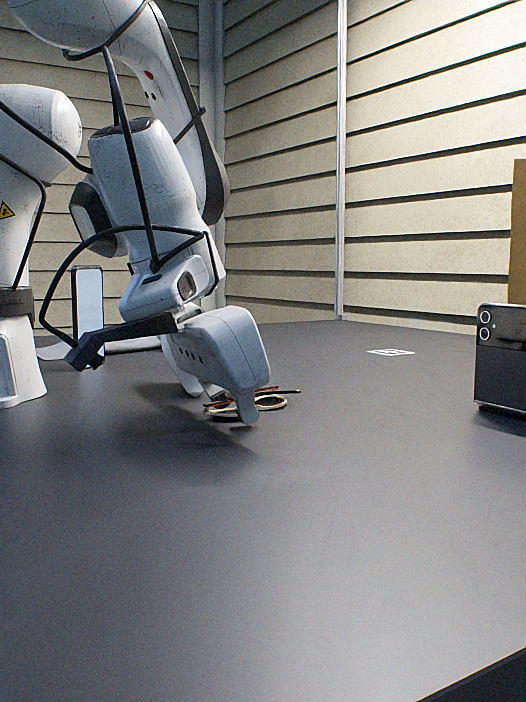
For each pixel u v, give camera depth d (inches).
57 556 15.00
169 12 102.74
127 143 19.77
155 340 54.02
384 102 75.19
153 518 17.33
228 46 103.76
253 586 13.66
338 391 34.72
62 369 41.75
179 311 28.88
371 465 21.95
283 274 95.56
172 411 29.96
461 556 15.04
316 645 11.50
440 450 23.70
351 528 16.70
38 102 29.90
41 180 31.00
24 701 9.90
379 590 13.48
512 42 59.89
